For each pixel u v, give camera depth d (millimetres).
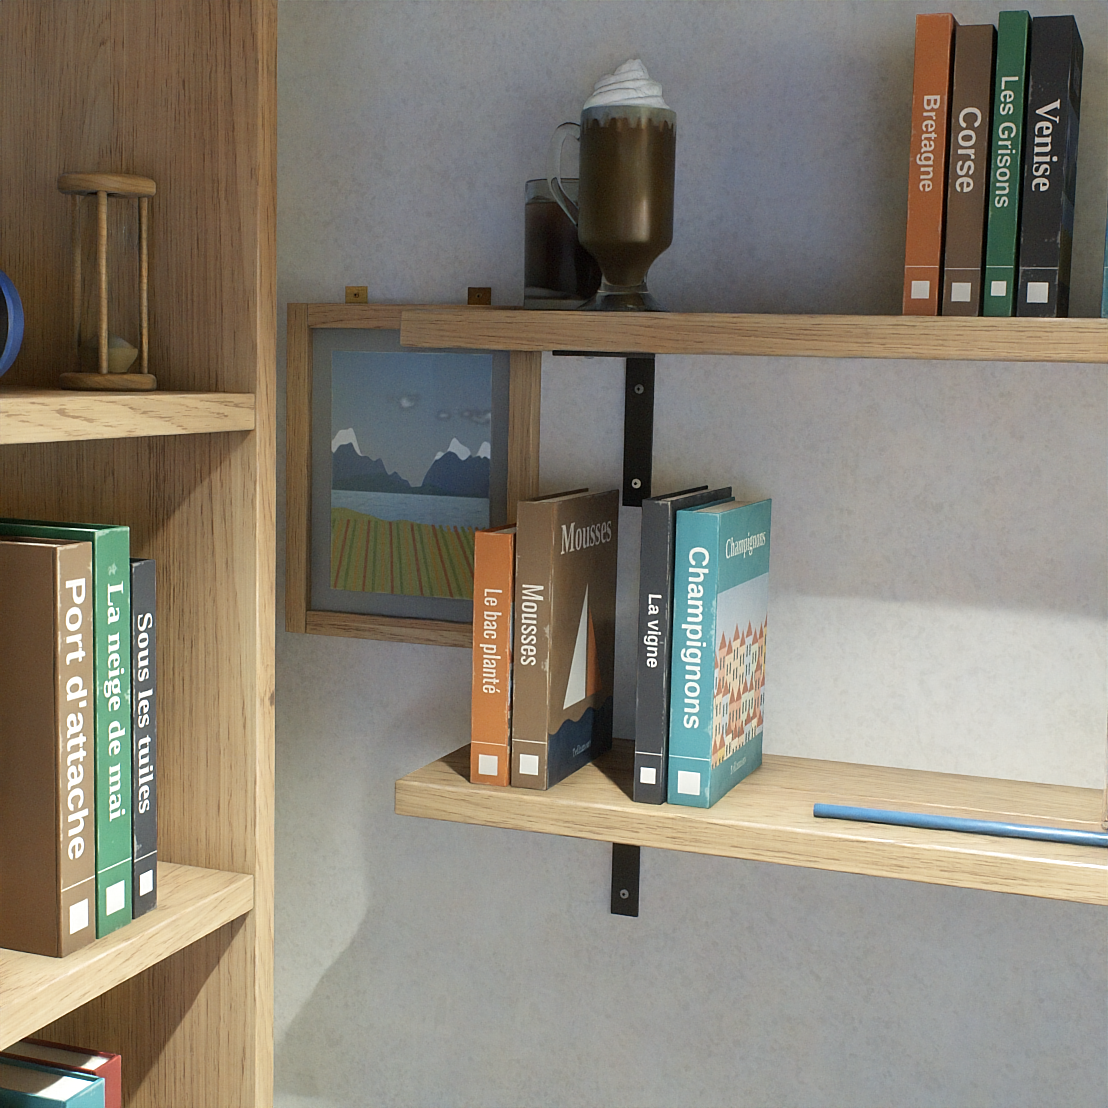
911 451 1351
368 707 1548
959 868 1150
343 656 1552
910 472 1353
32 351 1071
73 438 855
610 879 1481
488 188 1455
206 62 1006
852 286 1354
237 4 995
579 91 1417
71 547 885
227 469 1030
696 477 1416
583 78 1415
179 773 1065
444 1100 1562
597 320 1201
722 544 1222
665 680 1232
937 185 1128
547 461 1461
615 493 1385
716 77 1375
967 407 1332
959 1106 1391
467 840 1526
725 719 1262
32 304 1068
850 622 1382
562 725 1300
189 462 1039
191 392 1003
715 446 1407
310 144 1510
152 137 1025
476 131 1453
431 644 1495
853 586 1378
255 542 1028
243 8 994
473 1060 1547
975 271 1125
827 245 1357
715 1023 1460
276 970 1612
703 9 1373
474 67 1448
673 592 1236
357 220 1502
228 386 1024
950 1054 1389
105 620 917
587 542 1328
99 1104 939
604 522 1363
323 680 1562
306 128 1510
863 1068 1417
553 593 1263
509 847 1512
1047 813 1245
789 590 1397
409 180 1480
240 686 1042
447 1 1451
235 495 1030
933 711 1366
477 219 1461
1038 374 1310
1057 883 1128
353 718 1555
